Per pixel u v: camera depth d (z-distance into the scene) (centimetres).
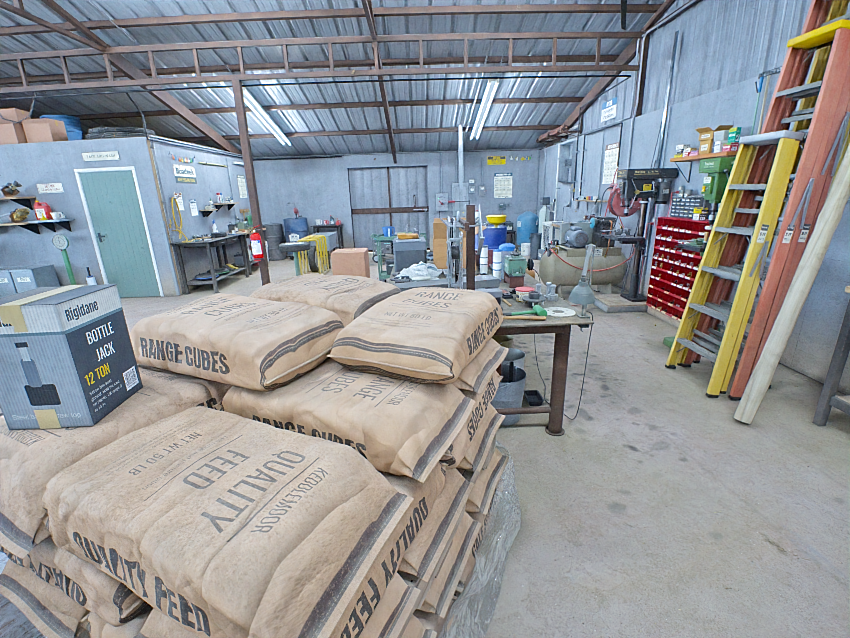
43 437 90.6
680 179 474.5
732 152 369.9
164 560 60.8
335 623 62.6
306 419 102.5
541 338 429.8
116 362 103.5
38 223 607.8
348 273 410.2
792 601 149.0
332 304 144.3
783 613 144.9
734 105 386.8
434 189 1031.4
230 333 109.5
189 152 718.5
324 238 833.2
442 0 489.9
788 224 259.6
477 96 742.2
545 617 148.2
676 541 178.1
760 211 265.1
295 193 1025.4
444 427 107.5
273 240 1003.1
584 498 205.7
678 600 152.0
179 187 685.0
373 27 496.7
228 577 57.7
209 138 808.1
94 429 93.6
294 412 104.0
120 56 550.7
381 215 1064.8
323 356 124.6
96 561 72.0
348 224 1052.9
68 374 90.2
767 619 143.2
